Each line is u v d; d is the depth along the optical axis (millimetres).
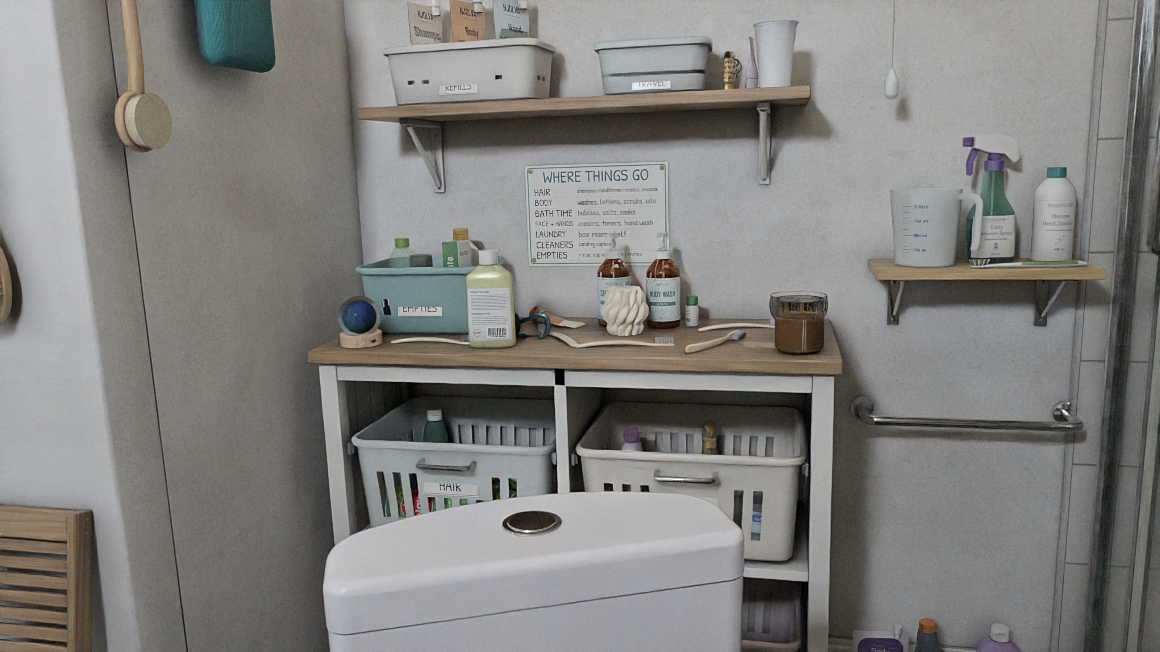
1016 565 1758
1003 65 1595
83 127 1166
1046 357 1672
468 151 1852
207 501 1428
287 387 1657
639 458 1514
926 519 1781
